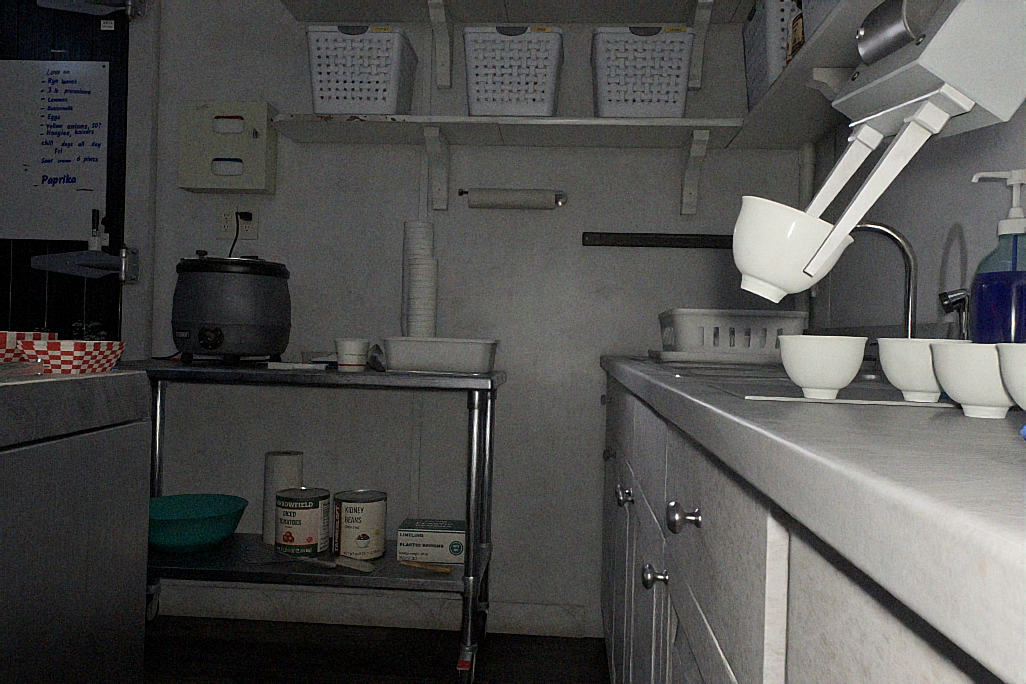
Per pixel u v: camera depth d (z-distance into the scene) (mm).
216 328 2133
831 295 2144
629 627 1401
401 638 2392
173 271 2544
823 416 497
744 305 2417
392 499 2494
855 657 335
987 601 193
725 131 2224
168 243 2545
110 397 1297
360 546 2182
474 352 2192
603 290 2447
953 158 1488
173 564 2115
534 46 2186
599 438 2448
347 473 2504
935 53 378
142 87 2508
